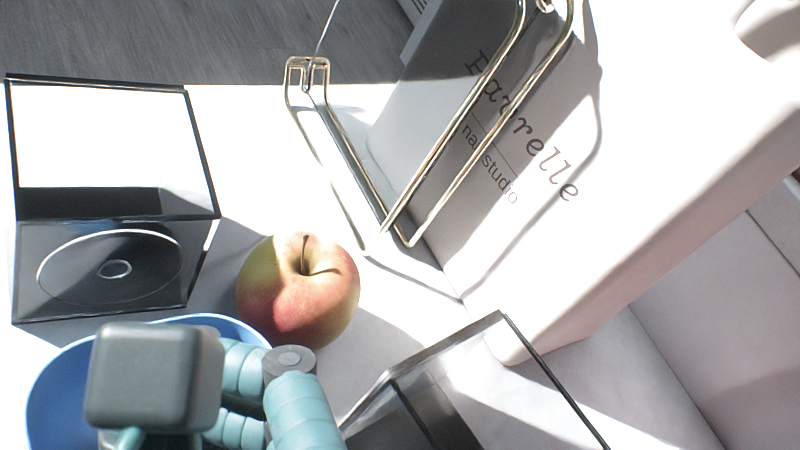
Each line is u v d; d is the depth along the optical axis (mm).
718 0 274
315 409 197
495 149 380
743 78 271
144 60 1521
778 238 403
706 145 286
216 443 231
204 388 119
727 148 279
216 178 402
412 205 445
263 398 212
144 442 125
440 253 431
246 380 216
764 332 416
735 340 431
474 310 415
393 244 430
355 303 333
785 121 263
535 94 353
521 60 357
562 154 346
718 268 435
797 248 395
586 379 429
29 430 248
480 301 410
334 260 330
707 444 440
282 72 1697
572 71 333
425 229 415
